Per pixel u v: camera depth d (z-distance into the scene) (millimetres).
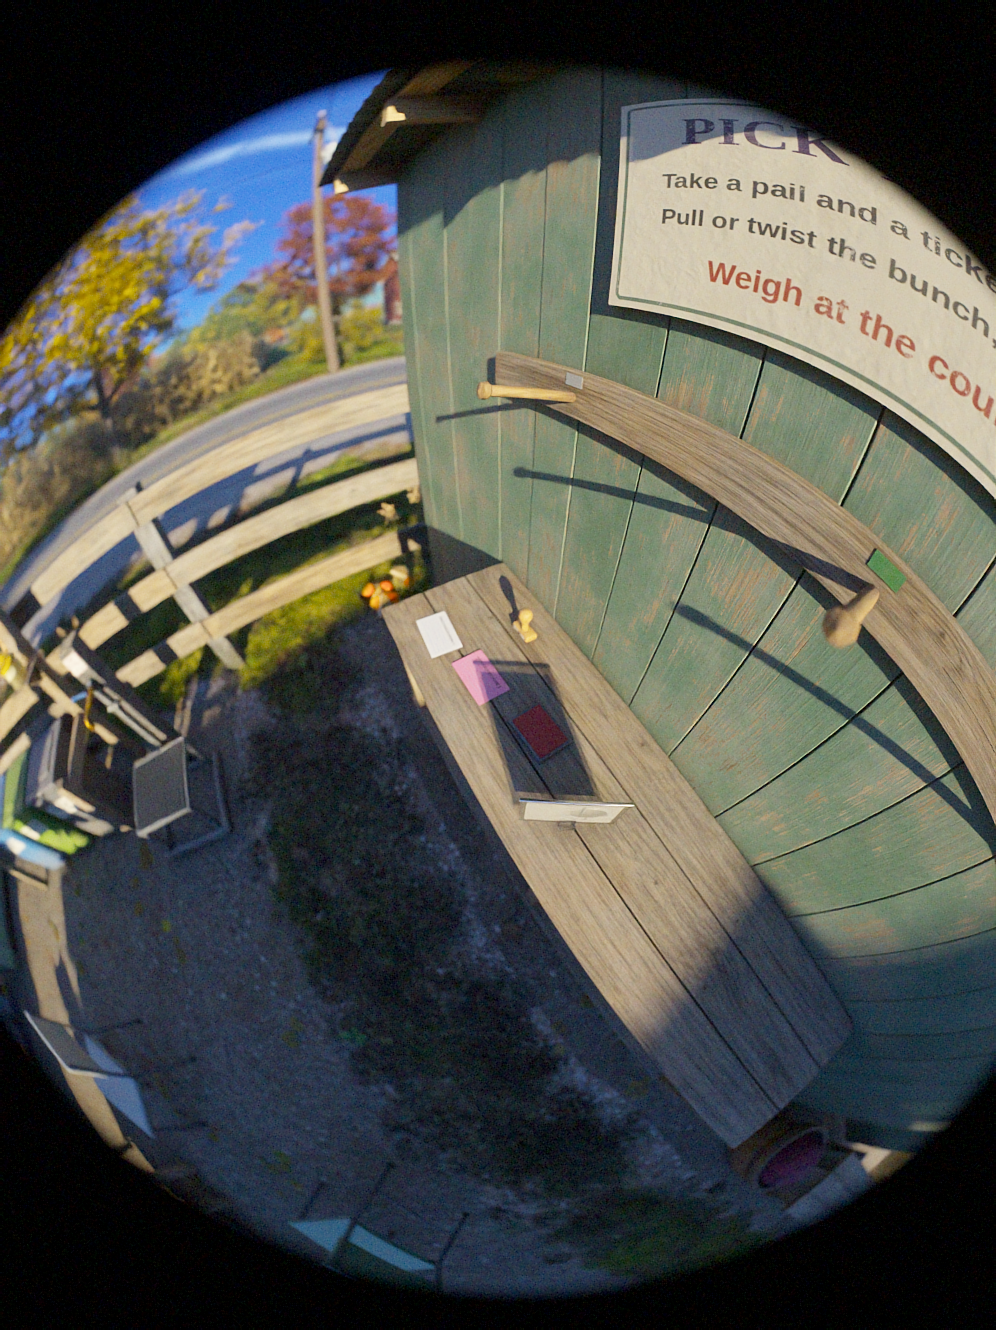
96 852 1107
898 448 177
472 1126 728
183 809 1112
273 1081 712
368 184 364
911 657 234
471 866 1379
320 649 1962
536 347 520
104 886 1014
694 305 254
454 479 1125
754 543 386
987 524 122
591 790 700
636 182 155
